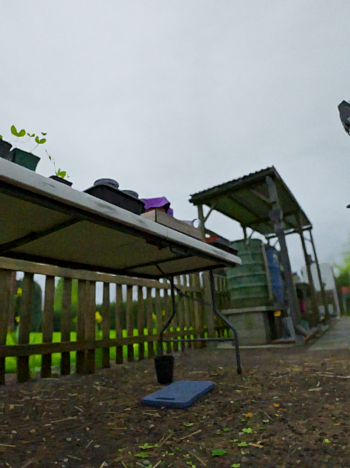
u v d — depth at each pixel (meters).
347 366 1.470
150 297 2.726
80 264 1.570
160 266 1.803
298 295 5.691
